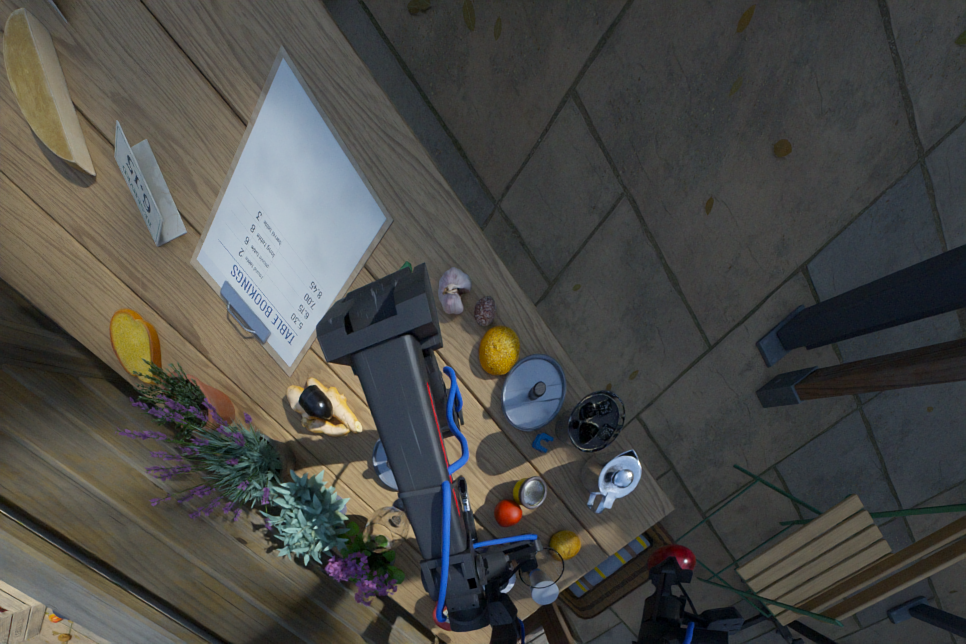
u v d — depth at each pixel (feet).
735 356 3.605
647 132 2.878
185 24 1.330
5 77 1.456
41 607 6.758
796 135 2.806
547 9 2.615
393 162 1.466
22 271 1.823
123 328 1.868
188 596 1.820
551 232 3.260
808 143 2.820
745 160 2.903
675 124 2.839
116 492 1.908
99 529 1.700
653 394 3.866
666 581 1.615
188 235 1.669
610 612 5.512
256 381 1.988
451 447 2.067
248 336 1.871
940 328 3.323
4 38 1.347
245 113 1.437
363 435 2.086
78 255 1.760
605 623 5.640
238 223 1.615
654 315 3.502
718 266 3.262
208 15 1.313
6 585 6.439
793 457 4.054
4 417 1.715
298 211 1.570
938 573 4.600
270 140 1.460
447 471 0.879
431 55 2.789
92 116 1.490
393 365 0.713
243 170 1.518
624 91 2.778
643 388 3.845
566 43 2.686
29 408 1.849
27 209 1.683
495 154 3.036
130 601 1.405
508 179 3.108
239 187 1.548
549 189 3.112
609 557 4.557
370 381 0.736
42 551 1.289
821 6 2.485
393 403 0.761
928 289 2.296
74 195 1.636
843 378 2.873
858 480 4.106
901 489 4.111
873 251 3.101
